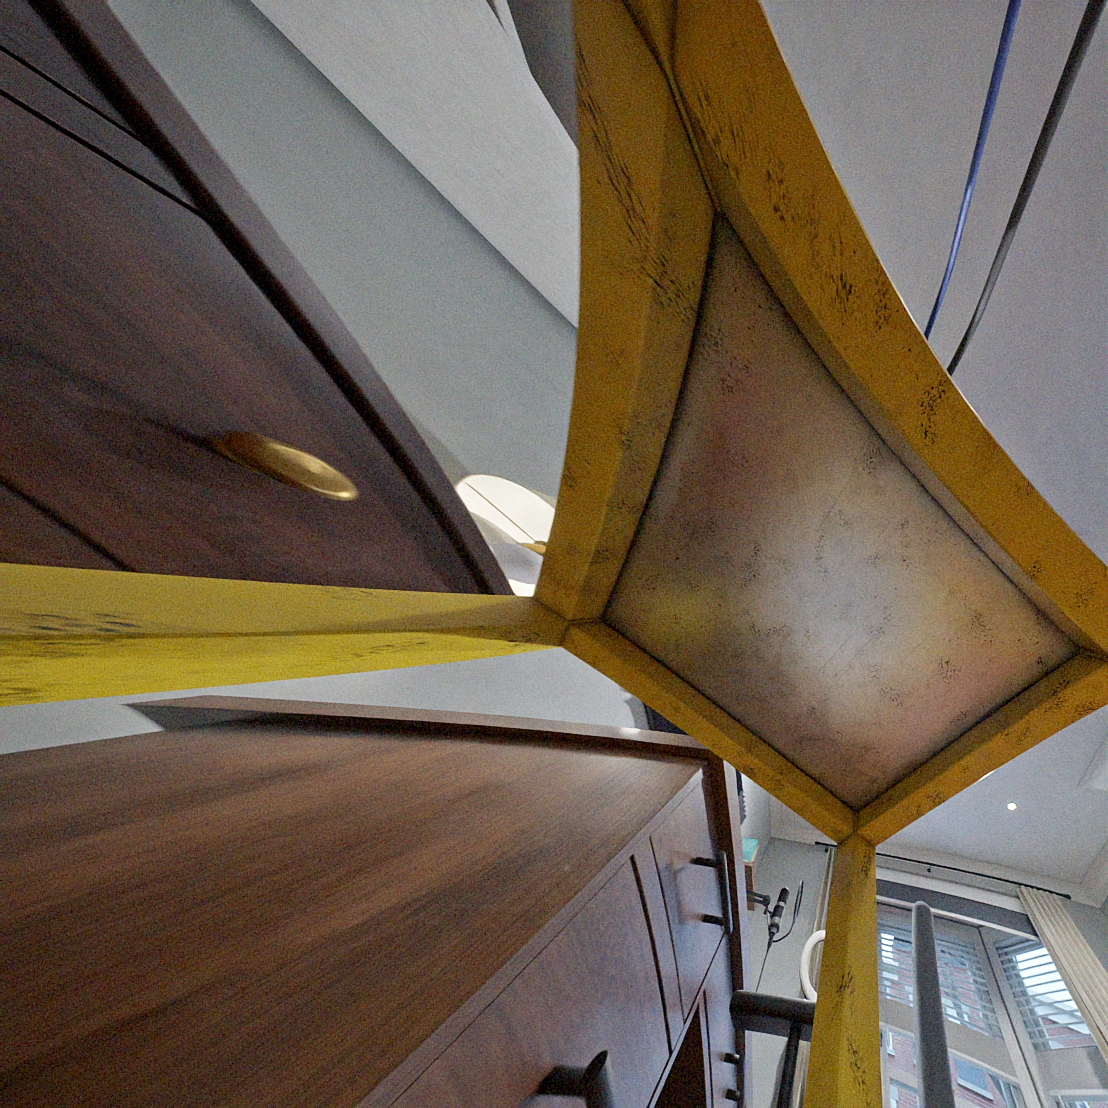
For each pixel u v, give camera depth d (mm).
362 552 336
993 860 2863
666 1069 400
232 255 313
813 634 288
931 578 252
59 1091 184
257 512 305
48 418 269
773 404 223
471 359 666
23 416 266
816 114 1436
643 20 163
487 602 250
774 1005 520
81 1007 208
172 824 302
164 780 348
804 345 210
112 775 356
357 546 334
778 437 230
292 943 217
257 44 564
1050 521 197
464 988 187
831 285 175
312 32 556
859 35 1386
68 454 271
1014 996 2501
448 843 266
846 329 179
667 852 319
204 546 292
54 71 289
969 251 1462
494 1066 208
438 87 546
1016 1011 2446
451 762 360
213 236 310
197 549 291
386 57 544
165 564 285
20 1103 184
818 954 2072
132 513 280
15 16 286
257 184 539
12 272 270
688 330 213
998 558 225
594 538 248
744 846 2057
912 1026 2308
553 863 244
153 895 252
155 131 301
